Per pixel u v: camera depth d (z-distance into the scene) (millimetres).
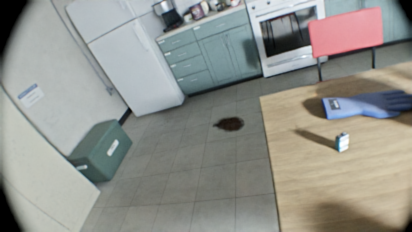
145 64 2280
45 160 1375
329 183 396
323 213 354
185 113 2452
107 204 1654
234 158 1562
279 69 2263
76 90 2225
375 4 1695
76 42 2312
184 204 1385
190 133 2063
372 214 314
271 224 1065
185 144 1942
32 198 1203
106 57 2264
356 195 354
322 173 420
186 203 1386
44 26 1902
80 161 1745
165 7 2090
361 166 395
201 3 2291
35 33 1787
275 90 2127
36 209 1207
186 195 1443
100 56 2262
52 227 1281
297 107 627
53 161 1437
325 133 503
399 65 594
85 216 1599
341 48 1057
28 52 1698
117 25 2013
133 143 2329
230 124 1934
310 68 2228
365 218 315
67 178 1519
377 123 460
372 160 394
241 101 2199
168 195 1503
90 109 2376
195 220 1254
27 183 1197
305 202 385
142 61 2259
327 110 530
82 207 1580
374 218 307
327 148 465
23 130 1254
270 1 1825
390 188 333
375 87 561
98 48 2198
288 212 383
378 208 317
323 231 329
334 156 441
